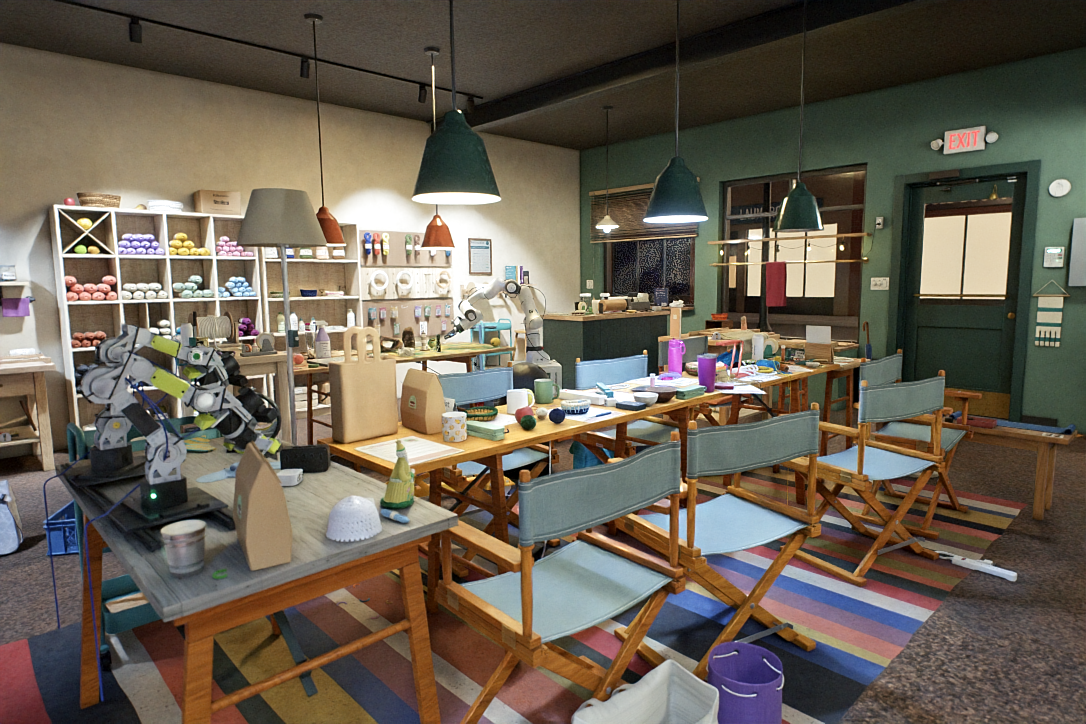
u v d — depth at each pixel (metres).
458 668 2.157
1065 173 5.128
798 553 2.960
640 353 6.848
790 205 3.463
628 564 1.911
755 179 7.097
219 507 1.503
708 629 2.378
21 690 2.066
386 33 4.548
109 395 1.395
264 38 4.616
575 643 2.297
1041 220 5.264
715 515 2.344
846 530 3.286
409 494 1.563
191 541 1.196
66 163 4.950
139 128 5.259
